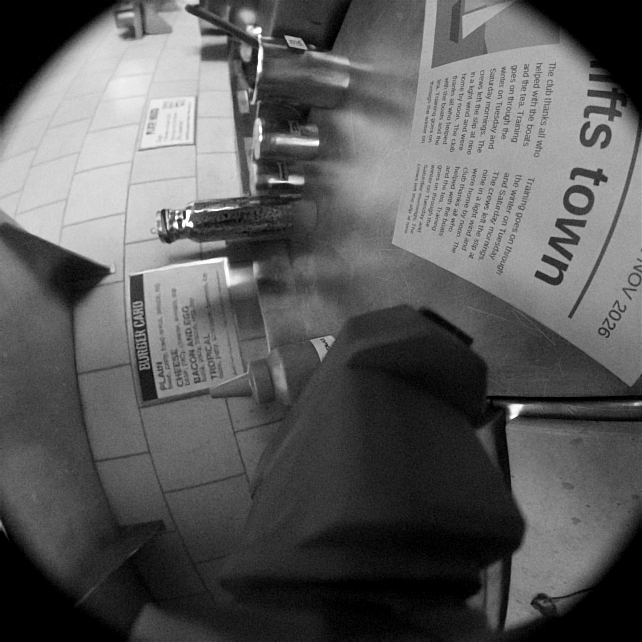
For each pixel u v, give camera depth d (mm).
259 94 207
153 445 415
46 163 403
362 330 67
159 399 437
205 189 572
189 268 515
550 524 99
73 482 269
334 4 169
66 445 288
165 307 480
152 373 443
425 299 202
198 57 676
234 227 338
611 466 69
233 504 441
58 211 412
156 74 590
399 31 128
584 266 76
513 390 133
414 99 149
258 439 495
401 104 163
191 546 382
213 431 467
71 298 398
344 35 189
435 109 127
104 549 259
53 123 416
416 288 210
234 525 428
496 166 104
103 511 314
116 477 367
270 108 326
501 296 122
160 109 564
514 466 132
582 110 53
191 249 530
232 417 487
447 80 109
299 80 200
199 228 316
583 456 86
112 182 481
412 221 178
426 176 153
